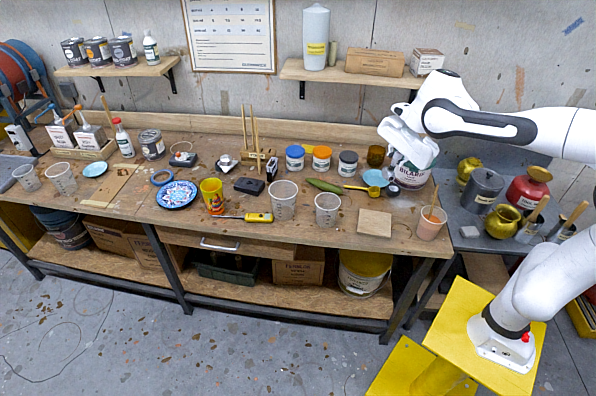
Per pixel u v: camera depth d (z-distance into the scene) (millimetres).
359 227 1103
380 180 1314
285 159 1447
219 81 1491
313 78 1190
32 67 1445
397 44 1241
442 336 955
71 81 1621
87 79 1597
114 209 1210
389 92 1383
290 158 1335
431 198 1229
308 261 1556
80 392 1440
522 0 1045
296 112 1534
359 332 1696
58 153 1484
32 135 1693
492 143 1398
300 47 1323
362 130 1480
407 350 1591
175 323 1749
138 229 1591
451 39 1186
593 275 591
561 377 1431
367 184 1303
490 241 1172
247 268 1786
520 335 825
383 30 1216
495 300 858
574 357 1501
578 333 1594
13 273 1989
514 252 1131
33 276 1975
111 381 1489
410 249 1039
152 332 1703
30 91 1496
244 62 1401
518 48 1153
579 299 1650
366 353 1602
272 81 1449
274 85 1460
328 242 1082
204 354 1613
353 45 1278
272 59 1372
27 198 1266
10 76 1333
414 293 1273
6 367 1513
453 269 1640
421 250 1034
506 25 1110
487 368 868
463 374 1049
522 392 809
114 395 1437
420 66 1143
